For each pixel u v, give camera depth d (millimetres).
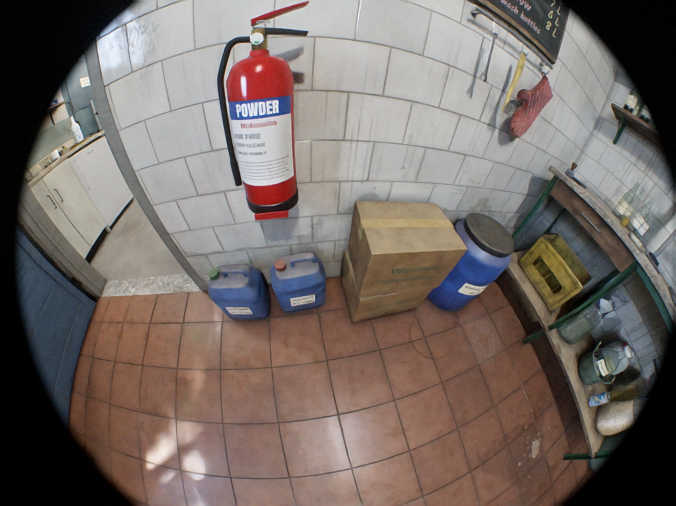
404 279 701
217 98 356
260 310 820
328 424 625
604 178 569
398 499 399
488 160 690
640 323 345
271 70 255
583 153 669
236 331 839
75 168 598
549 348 852
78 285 591
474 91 452
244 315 829
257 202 470
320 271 793
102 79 147
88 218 820
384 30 304
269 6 211
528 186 861
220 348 768
